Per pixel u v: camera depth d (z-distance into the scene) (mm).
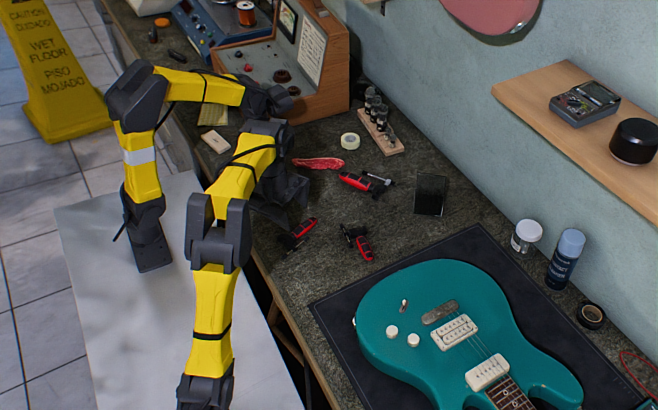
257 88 1305
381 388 1100
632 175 867
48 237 2289
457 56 1411
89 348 1188
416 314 1160
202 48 1840
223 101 1271
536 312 1252
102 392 1128
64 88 2608
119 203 1468
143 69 1154
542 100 997
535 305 1265
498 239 1401
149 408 1109
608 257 1199
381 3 1641
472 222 1436
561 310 1262
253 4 1851
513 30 1027
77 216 1430
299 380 1919
